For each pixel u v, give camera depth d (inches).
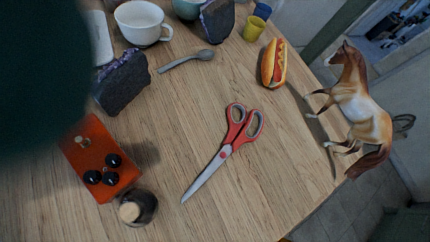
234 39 14.95
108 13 12.52
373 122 8.24
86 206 7.05
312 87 15.10
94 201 7.23
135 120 9.46
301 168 11.01
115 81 7.32
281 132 11.82
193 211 8.27
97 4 12.68
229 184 9.34
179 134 9.82
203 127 10.40
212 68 12.66
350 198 52.76
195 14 12.92
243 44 14.97
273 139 11.39
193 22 14.49
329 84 77.37
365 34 131.54
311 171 11.13
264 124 11.71
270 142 11.22
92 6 12.44
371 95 68.33
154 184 8.33
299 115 13.04
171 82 11.18
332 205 49.78
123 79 7.70
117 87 7.66
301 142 11.95
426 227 37.23
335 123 13.92
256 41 15.75
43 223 6.24
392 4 95.79
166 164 8.92
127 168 7.15
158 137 9.42
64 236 6.29
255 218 8.88
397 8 120.57
